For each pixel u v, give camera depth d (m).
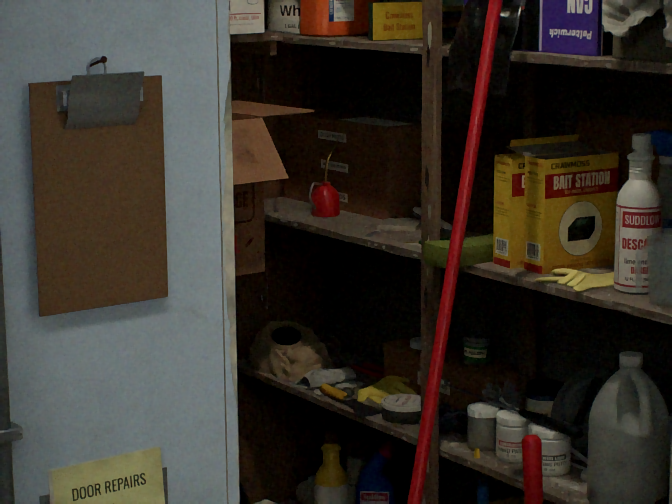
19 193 1.624
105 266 1.674
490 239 3.178
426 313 3.223
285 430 4.120
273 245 4.000
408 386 3.653
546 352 3.411
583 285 2.873
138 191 1.684
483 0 3.031
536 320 3.389
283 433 4.117
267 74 3.904
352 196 3.729
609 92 3.153
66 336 1.685
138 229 1.691
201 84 1.735
